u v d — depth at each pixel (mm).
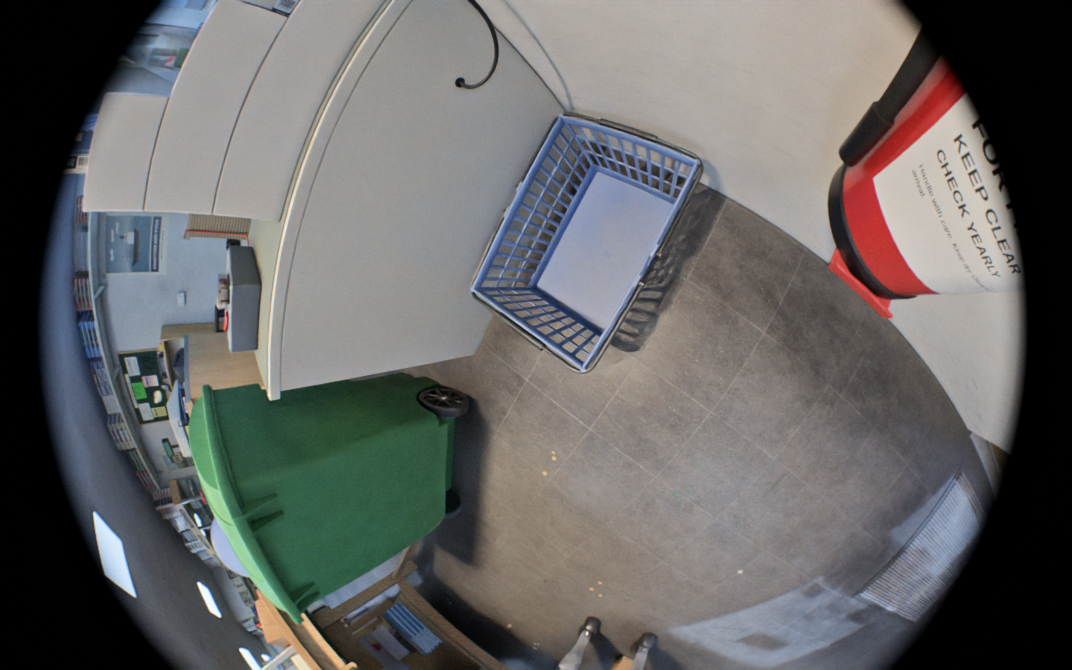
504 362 879
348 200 358
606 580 748
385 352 601
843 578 337
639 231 666
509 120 494
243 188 233
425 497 770
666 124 431
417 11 227
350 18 190
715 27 158
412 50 272
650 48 252
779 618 431
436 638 999
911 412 302
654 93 355
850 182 130
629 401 708
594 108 515
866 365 398
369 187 373
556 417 807
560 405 800
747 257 550
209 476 277
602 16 227
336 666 345
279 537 358
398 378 1048
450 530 1081
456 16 269
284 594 312
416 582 1329
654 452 679
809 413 482
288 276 338
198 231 366
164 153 108
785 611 426
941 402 230
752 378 559
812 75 127
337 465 498
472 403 951
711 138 385
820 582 384
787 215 430
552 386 808
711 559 588
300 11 134
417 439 710
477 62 357
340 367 513
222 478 273
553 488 825
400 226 463
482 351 916
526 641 949
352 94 260
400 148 372
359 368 559
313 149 269
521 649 974
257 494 330
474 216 592
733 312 576
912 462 277
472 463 974
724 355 591
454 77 351
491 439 923
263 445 420
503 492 918
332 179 318
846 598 301
